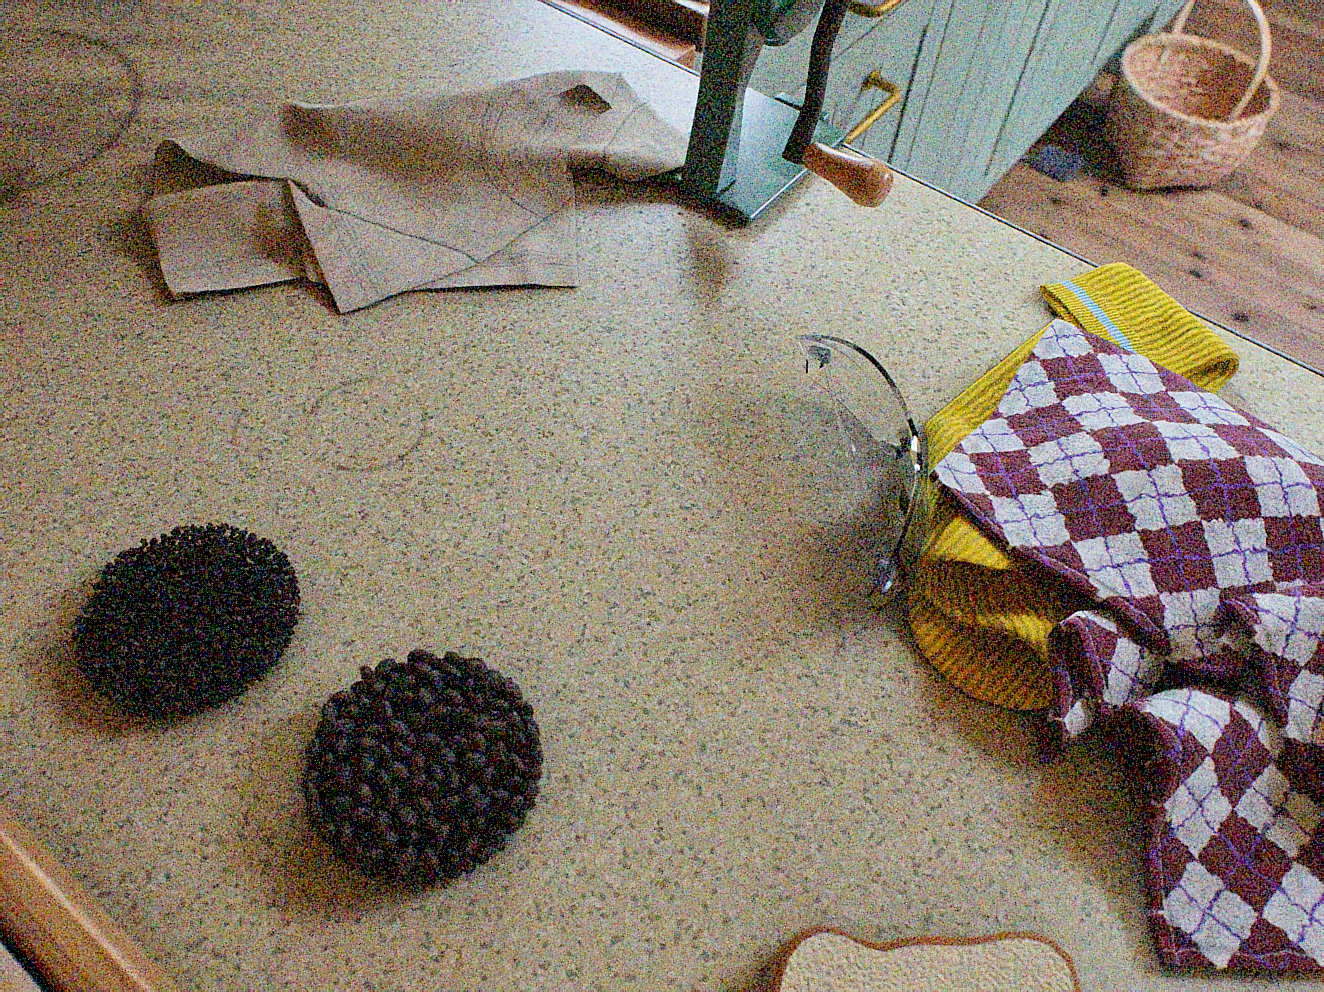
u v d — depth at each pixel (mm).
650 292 579
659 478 503
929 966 365
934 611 460
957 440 501
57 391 516
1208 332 557
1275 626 419
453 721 408
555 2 753
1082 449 476
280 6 731
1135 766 422
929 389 547
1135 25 2075
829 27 544
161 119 649
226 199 575
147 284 563
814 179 646
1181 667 433
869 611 465
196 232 573
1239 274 1953
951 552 439
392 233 585
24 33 697
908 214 631
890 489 506
